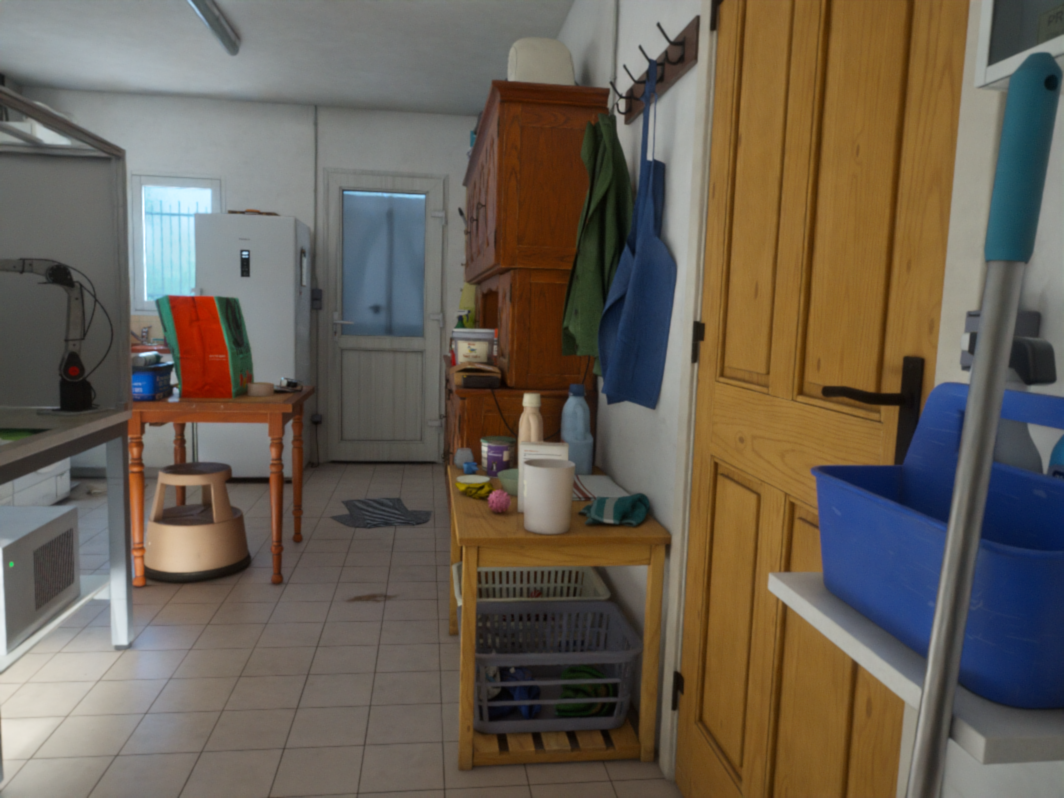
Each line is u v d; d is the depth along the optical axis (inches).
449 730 82.39
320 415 217.64
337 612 113.11
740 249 61.14
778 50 55.06
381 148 212.44
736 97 62.59
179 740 78.86
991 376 18.95
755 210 58.47
